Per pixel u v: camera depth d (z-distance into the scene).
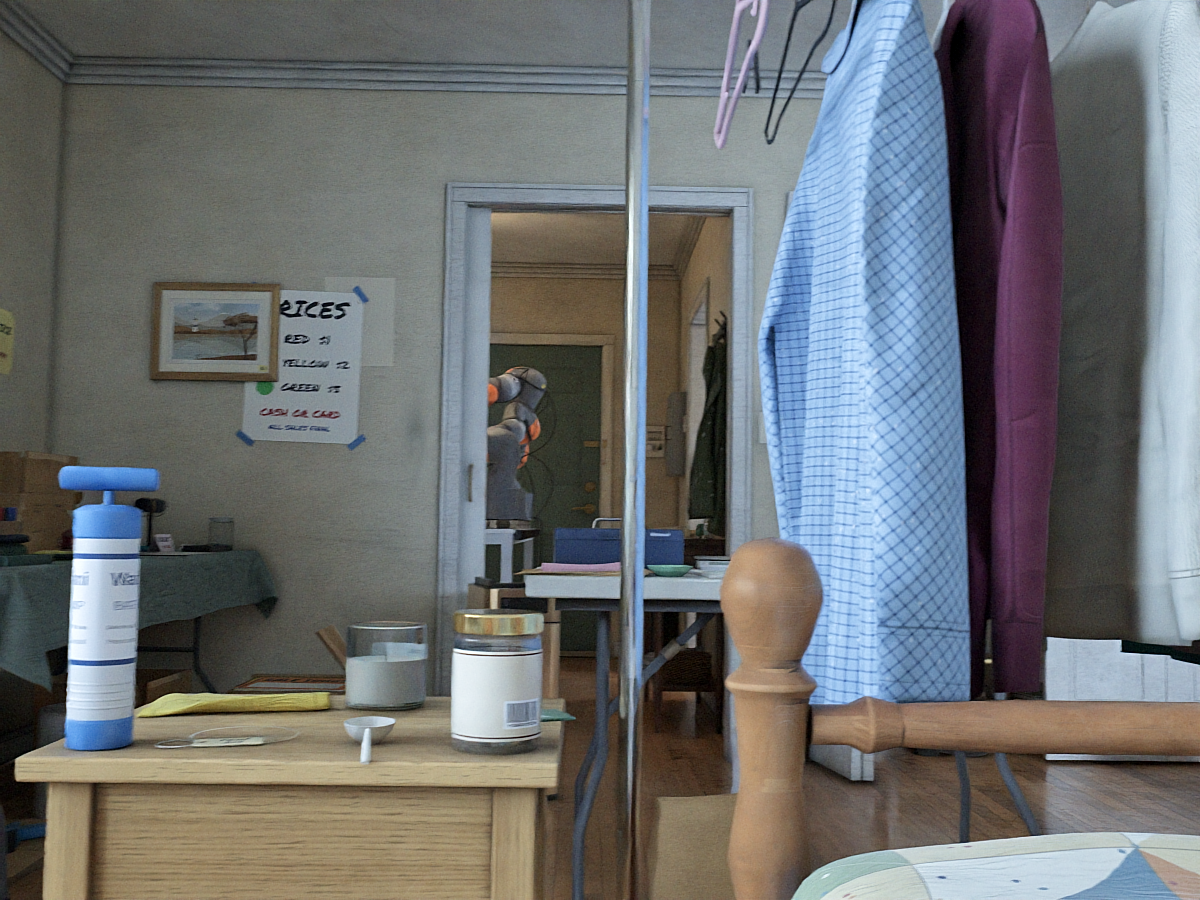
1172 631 1.057
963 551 1.029
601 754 2.581
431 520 4.314
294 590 4.290
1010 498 1.024
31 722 4.212
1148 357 1.096
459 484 4.320
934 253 1.030
